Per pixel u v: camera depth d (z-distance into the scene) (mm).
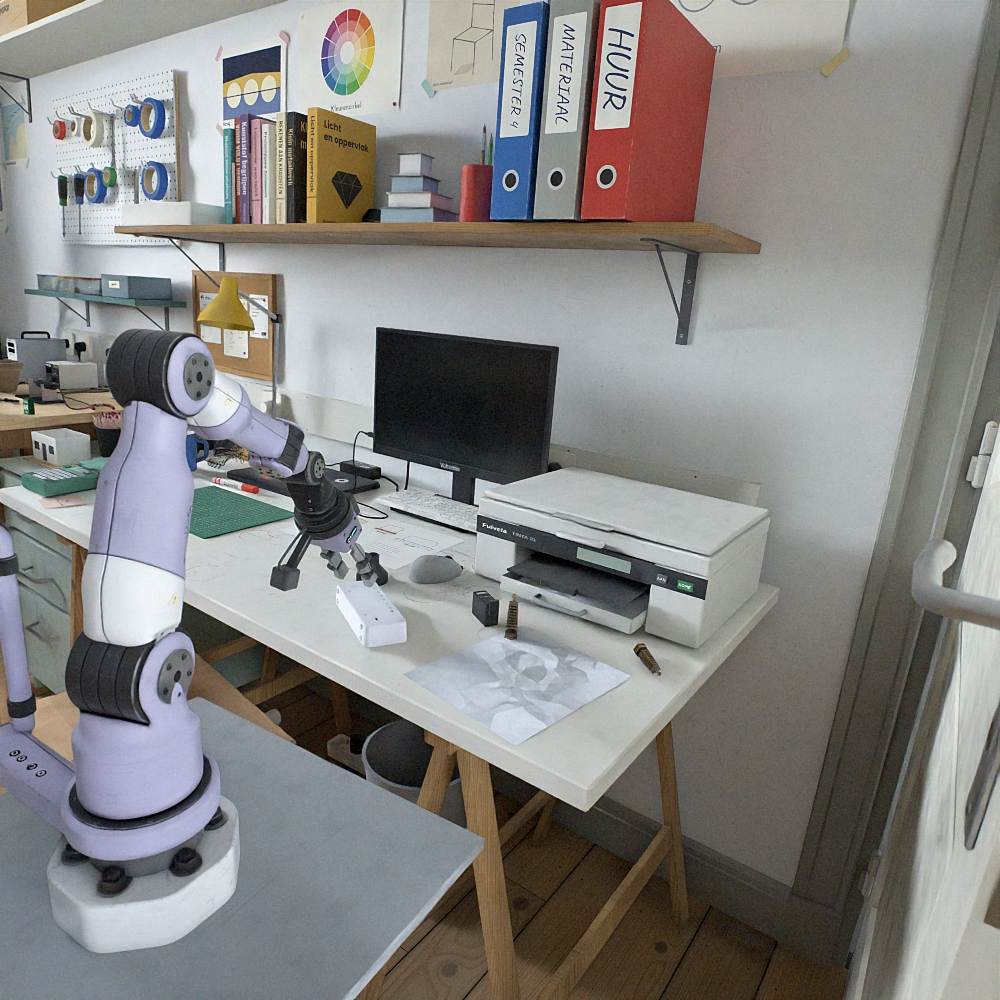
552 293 1453
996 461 953
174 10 1843
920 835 757
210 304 1600
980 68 964
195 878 550
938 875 545
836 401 1174
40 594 1839
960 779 520
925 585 400
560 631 1022
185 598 1082
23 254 2855
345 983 522
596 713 820
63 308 2726
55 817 557
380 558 1249
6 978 500
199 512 1414
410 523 1457
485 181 1292
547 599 1070
